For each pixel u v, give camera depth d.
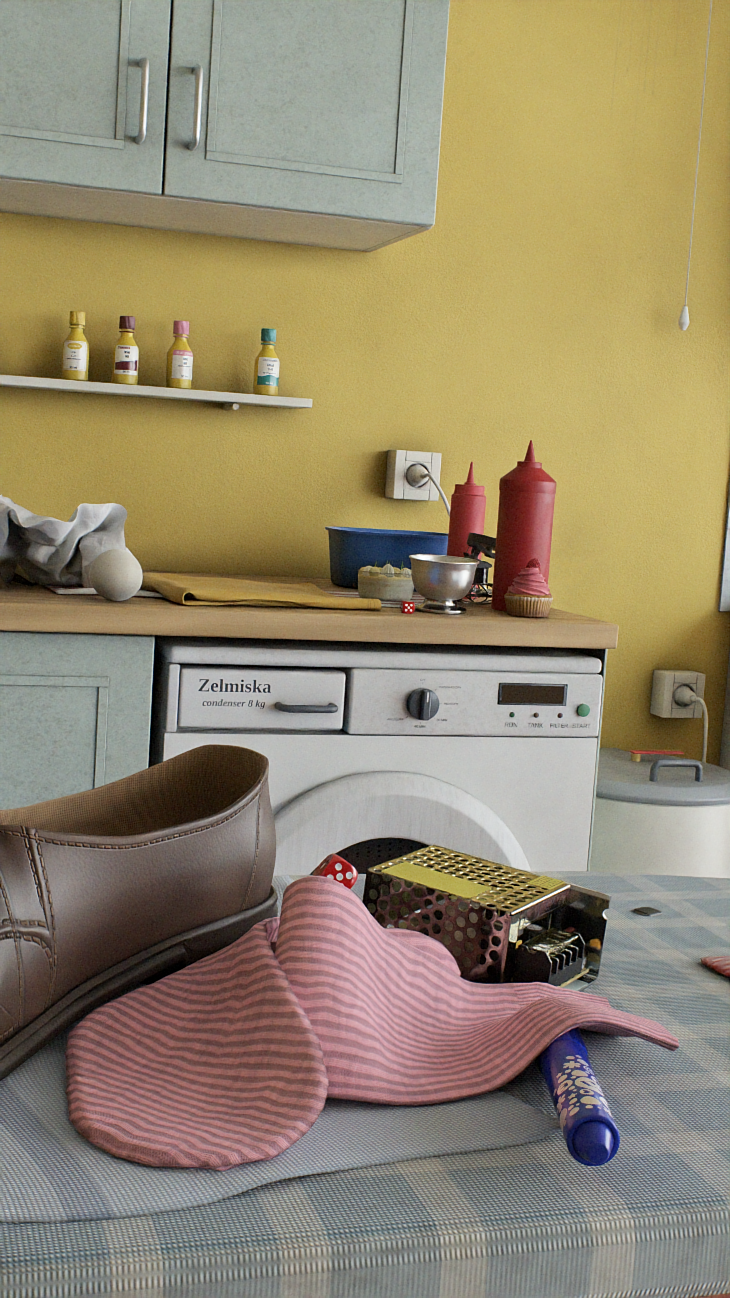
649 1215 0.445
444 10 2.216
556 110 2.618
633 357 2.714
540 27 2.592
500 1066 0.521
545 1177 0.460
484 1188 0.451
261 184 2.171
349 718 2.011
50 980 0.526
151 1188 0.435
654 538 2.769
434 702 2.026
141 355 2.468
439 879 0.631
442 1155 0.471
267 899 0.629
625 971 0.661
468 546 2.256
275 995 0.512
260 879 0.620
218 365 2.505
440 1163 0.465
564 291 2.662
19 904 0.517
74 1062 0.509
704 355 2.753
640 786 2.400
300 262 2.524
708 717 2.845
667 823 2.386
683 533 2.785
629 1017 0.536
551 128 2.619
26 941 0.515
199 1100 0.487
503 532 2.166
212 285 2.487
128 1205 0.425
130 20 2.093
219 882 0.595
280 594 2.005
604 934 0.642
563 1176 0.462
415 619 1.998
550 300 2.657
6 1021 0.504
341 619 1.969
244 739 1.977
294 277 2.524
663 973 0.661
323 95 2.181
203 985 0.551
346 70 2.186
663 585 2.786
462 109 2.571
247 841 0.609
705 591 2.812
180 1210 0.426
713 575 2.812
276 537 2.568
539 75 2.602
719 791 2.424
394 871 0.634
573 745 2.113
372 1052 0.509
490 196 2.603
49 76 2.072
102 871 0.547
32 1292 0.391
